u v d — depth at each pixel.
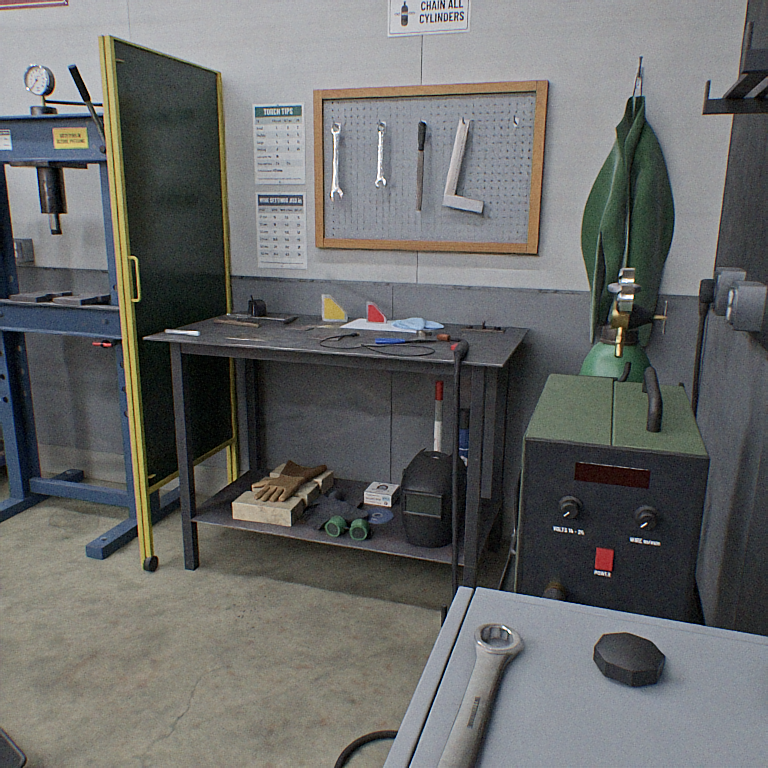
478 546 2.271
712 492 2.035
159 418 2.580
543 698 0.625
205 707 1.912
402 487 2.358
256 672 2.056
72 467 3.497
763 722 0.598
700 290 1.921
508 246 2.560
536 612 0.756
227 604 2.402
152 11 2.809
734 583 1.623
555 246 2.543
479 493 2.196
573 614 0.753
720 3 2.219
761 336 1.573
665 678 0.653
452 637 0.715
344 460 3.015
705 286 1.894
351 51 2.605
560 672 0.660
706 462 1.044
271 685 2.001
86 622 2.292
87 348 3.298
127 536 2.821
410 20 2.514
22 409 3.126
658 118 2.346
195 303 2.740
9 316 2.871
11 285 2.984
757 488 1.480
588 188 2.464
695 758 0.558
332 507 2.623
